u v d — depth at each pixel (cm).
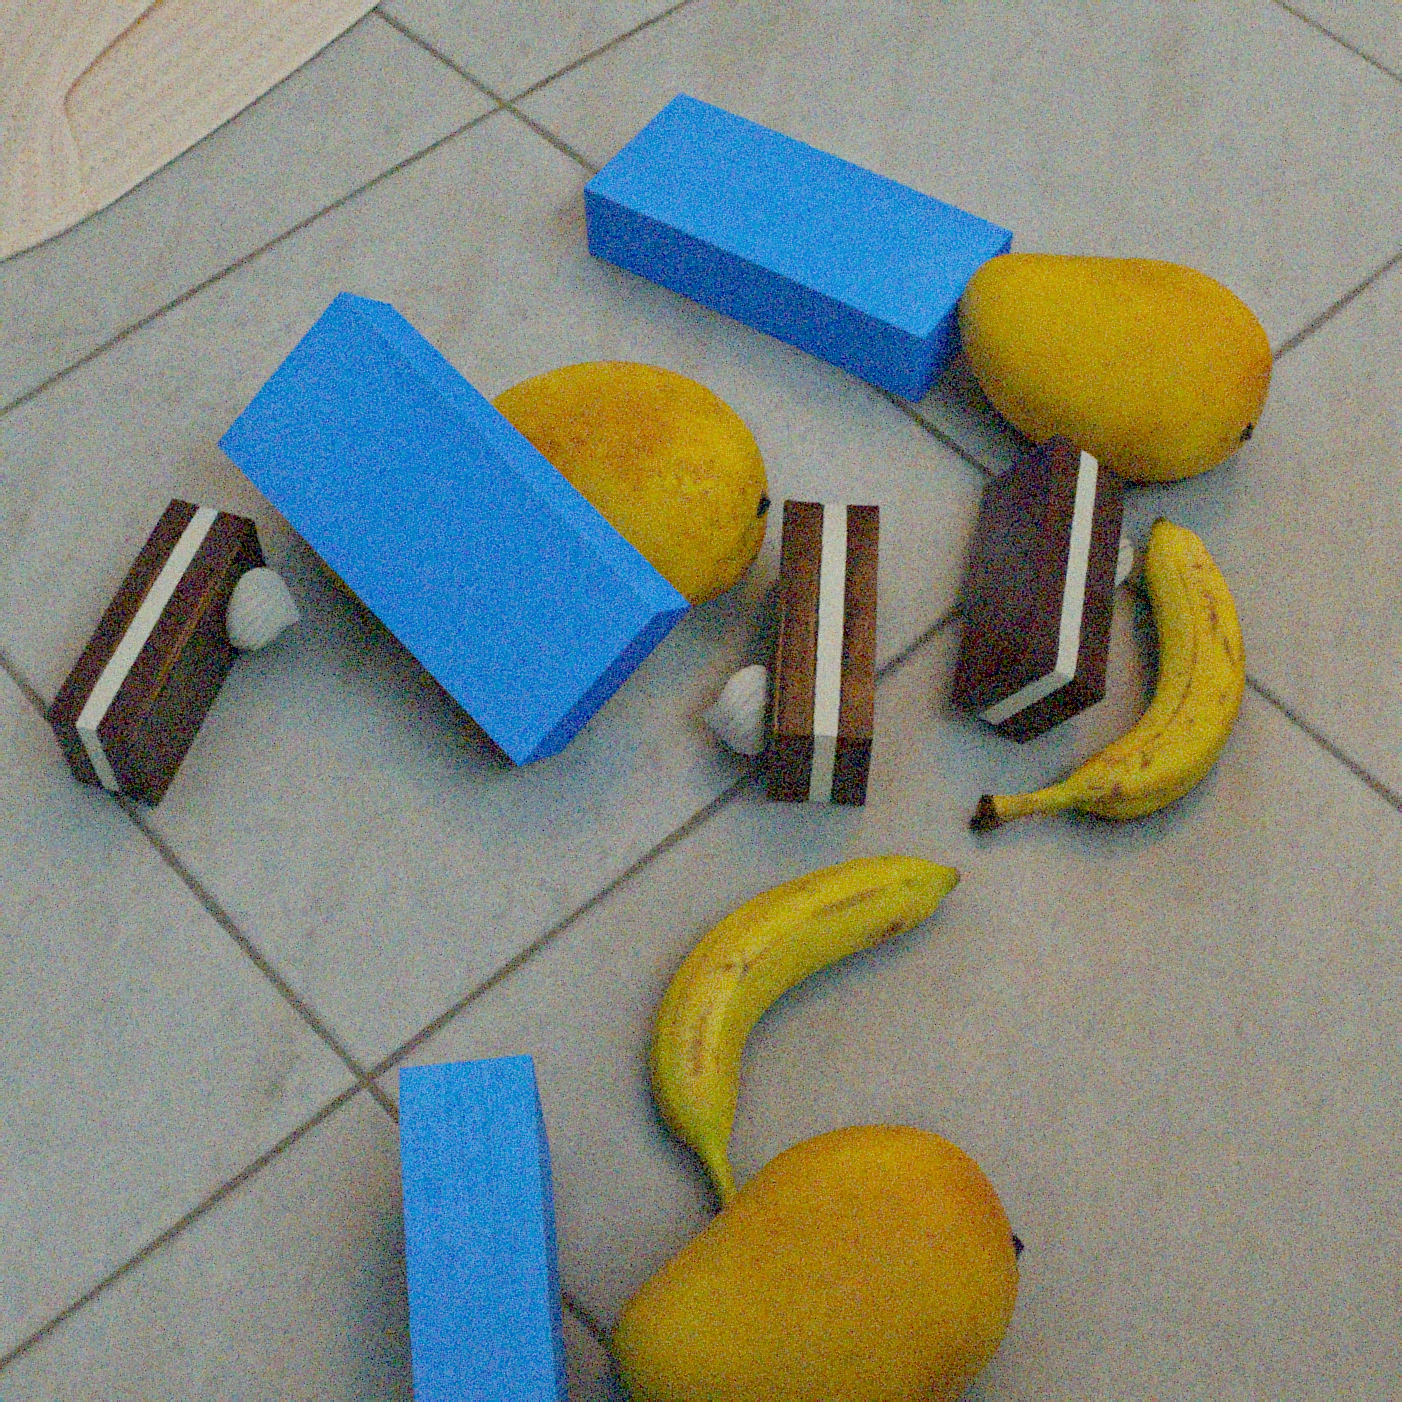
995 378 95.7
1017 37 116.4
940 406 101.0
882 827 88.3
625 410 90.1
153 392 101.9
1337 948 84.9
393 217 108.4
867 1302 68.9
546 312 104.5
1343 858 87.2
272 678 92.5
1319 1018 83.2
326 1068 82.4
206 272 106.4
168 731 87.8
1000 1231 71.0
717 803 89.0
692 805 88.9
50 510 97.9
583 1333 76.5
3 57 115.7
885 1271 69.2
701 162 103.9
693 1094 78.9
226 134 112.3
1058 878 86.9
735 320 104.1
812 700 85.5
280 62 114.9
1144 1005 83.7
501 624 85.8
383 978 84.5
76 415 101.1
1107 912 86.0
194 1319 76.6
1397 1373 75.0
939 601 94.6
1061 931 85.5
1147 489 98.2
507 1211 70.2
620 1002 83.9
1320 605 94.5
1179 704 87.4
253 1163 80.1
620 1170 80.0
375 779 89.7
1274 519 97.2
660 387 91.0
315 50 115.6
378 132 112.1
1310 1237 78.1
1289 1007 83.5
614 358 102.7
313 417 87.8
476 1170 71.0
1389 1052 82.3
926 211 101.8
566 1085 82.0
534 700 85.6
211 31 116.5
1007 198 109.0
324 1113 81.3
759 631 93.8
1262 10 118.3
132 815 88.7
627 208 102.3
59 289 106.0
